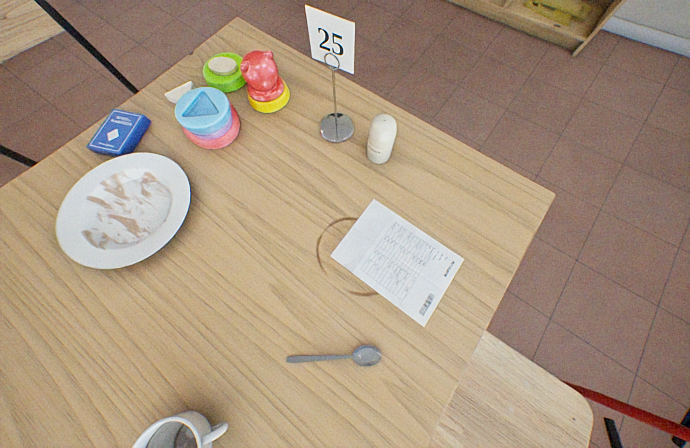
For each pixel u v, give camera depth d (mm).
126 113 509
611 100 1458
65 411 358
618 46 1593
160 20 1752
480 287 403
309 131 511
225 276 415
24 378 373
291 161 488
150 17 1762
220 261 424
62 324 395
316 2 1800
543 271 1142
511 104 1465
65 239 421
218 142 487
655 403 979
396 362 369
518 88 1504
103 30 1718
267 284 410
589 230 1203
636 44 1593
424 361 369
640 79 1502
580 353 1032
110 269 422
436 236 433
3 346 388
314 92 546
